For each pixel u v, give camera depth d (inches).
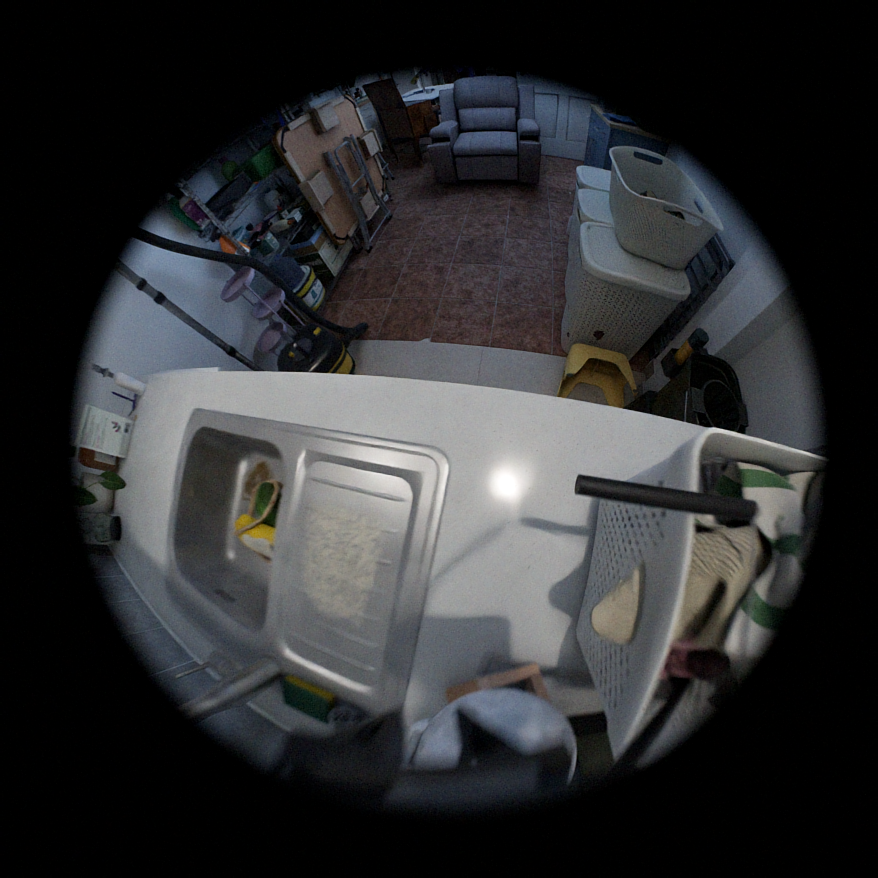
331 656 12.13
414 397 14.63
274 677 10.89
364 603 12.67
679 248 22.76
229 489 22.25
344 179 46.34
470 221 66.01
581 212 32.48
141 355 24.70
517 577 11.76
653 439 12.09
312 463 14.94
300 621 12.86
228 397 17.42
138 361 24.40
